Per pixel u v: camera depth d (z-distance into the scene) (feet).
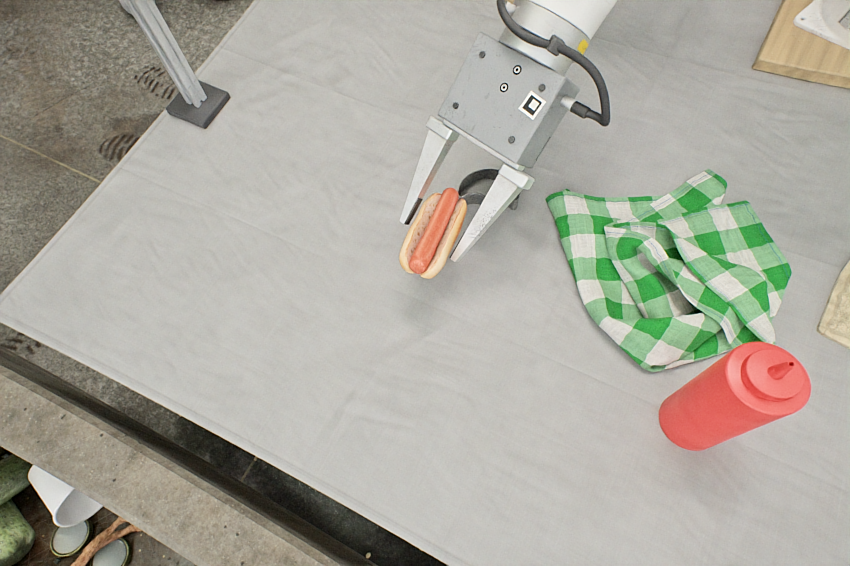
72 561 2.845
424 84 2.590
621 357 2.017
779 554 1.755
